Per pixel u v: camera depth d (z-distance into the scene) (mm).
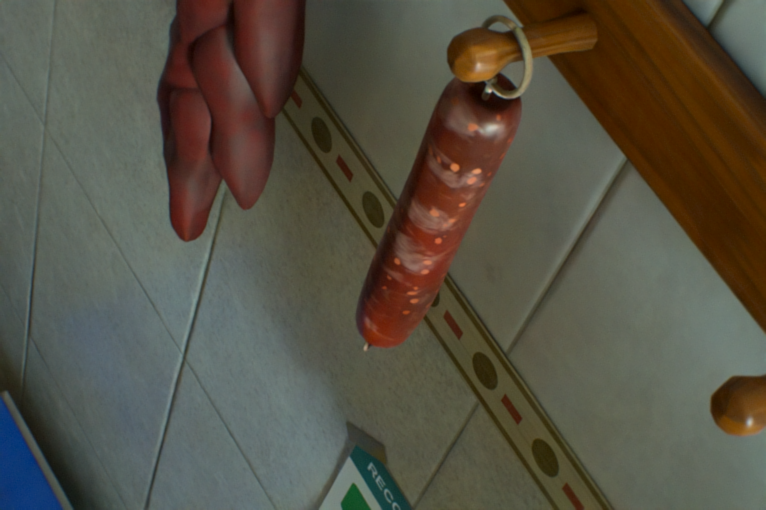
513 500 837
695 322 649
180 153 855
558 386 758
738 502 668
